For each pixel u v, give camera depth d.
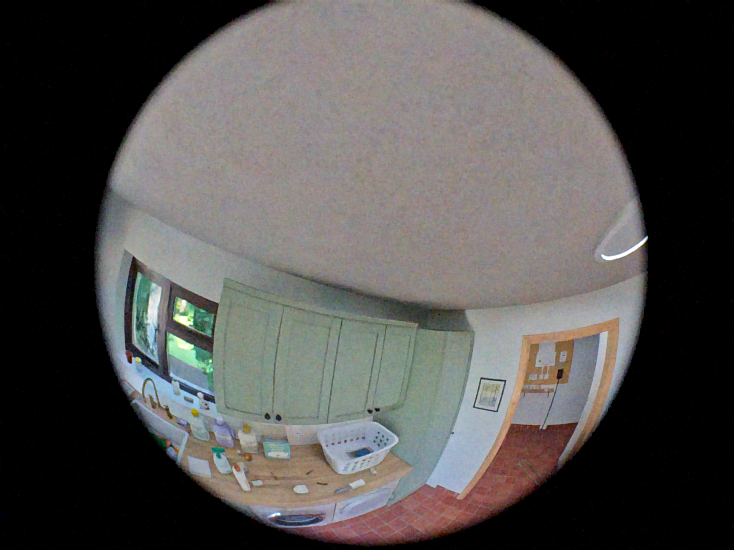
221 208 0.300
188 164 0.132
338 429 0.804
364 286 0.927
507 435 0.913
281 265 0.797
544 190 0.120
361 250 0.450
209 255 0.670
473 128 0.102
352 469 0.486
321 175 0.208
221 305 0.478
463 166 0.152
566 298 0.560
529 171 0.112
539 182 0.115
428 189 0.205
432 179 0.186
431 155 0.152
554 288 0.450
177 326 0.490
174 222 0.399
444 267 0.467
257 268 0.870
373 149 0.160
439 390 0.791
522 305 0.911
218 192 0.235
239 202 0.277
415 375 0.974
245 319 0.541
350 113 0.116
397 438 0.730
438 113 0.100
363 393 0.784
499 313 1.077
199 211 0.310
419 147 0.146
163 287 0.454
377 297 1.274
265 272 0.899
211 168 0.165
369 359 0.863
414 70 0.063
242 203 0.281
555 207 0.130
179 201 0.241
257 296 0.584
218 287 0.686
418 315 1.656
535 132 0.064
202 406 0.342
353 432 0.851
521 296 0.668
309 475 0.339
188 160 0.123
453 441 0.773
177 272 0.493
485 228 0.250
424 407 0.787
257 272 0.866
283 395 0.533
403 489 0.391
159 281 0.430
